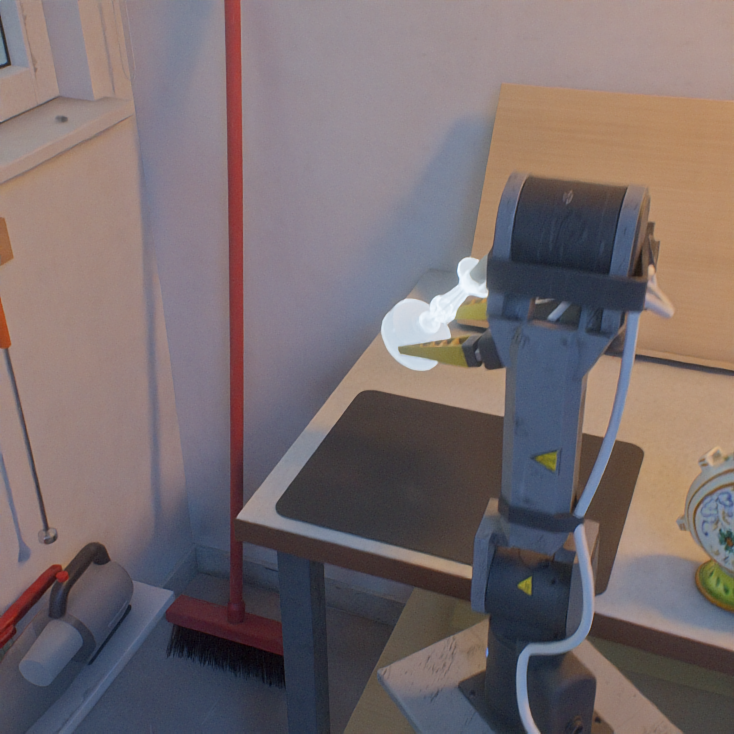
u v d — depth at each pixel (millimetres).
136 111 1697
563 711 776
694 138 1342
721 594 984
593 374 1338
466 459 1180
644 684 1449
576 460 688
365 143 1573
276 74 1572
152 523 1998
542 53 1413
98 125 1530
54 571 1634
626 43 1369
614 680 866
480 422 1243
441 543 1058
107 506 1835
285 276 1749
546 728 782
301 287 1749
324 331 1777
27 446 1506
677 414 1259
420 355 1043
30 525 1638
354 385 1320
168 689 1935
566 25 1384
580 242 612
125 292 1761
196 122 1665
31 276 1527
